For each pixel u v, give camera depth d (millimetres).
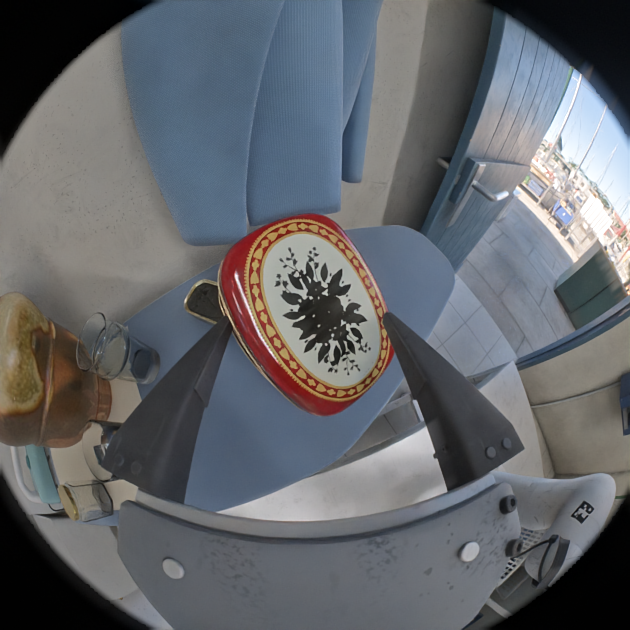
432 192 532
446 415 59
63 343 125
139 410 53
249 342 95
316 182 178
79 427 116
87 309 217
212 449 207
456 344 1203
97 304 230
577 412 518
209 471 193
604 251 599
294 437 220
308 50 61
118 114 70
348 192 389
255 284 96
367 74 114
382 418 1020
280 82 84
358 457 312
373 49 84
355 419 231
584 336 487
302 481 282
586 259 897
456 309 1318
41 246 86
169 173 118
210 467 195
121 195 153
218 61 52
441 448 57
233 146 117
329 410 109
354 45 73
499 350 1175
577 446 453
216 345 92
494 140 219
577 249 2152
